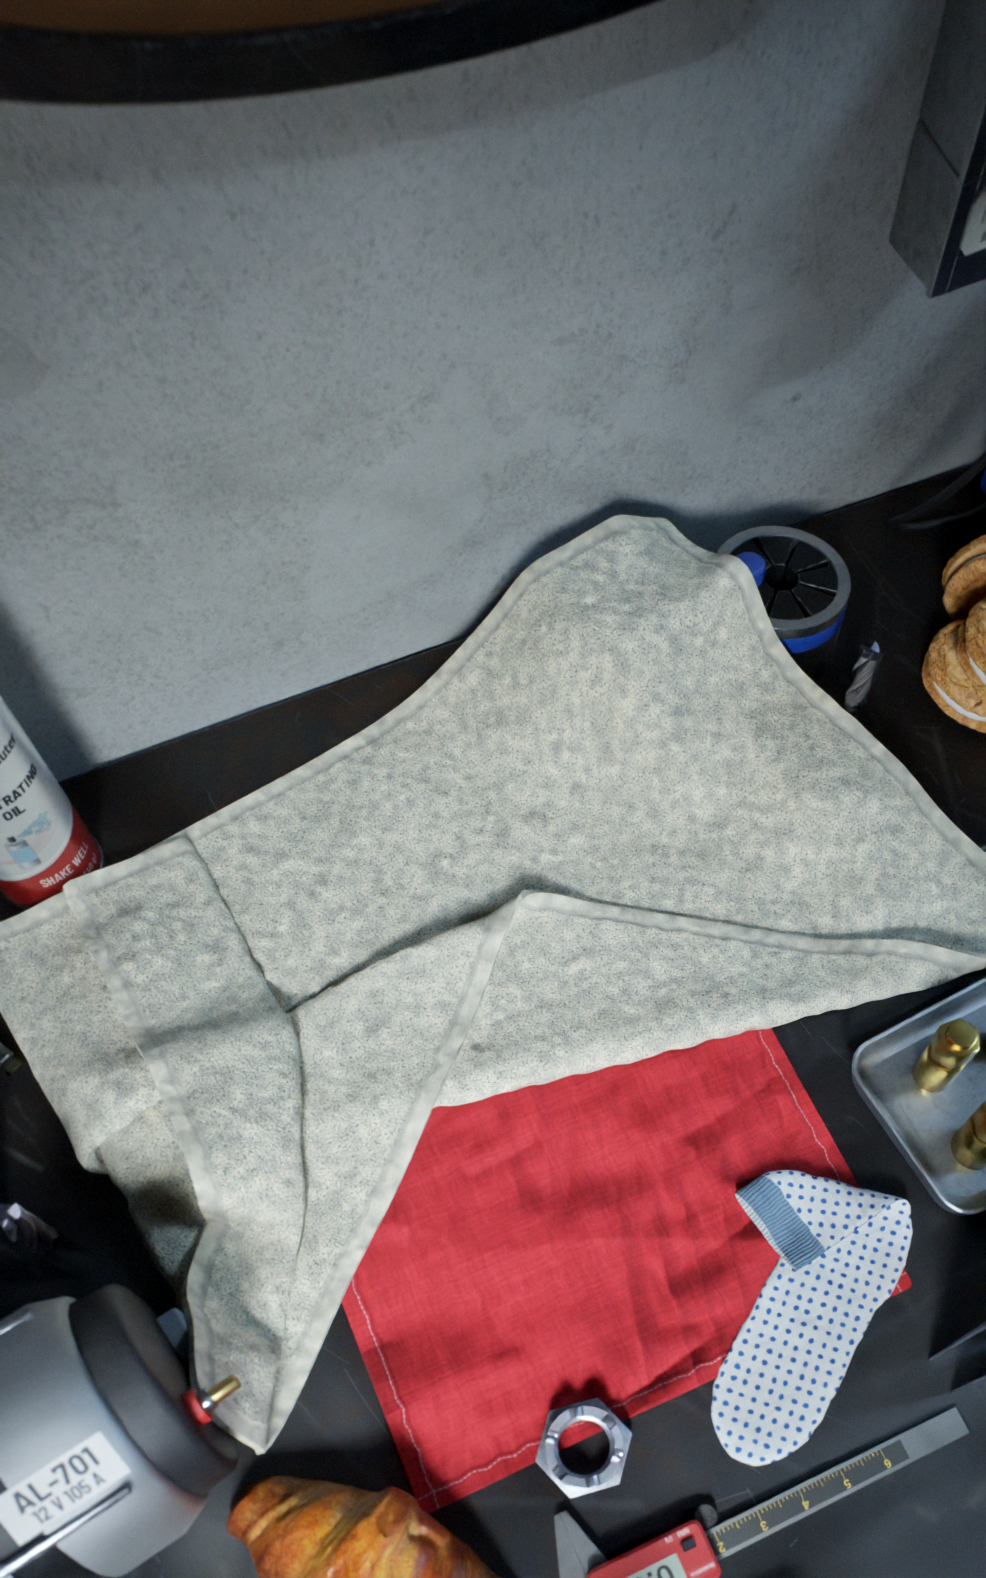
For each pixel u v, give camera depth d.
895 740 0.801
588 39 0.553
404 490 0.685
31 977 0.666
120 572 0.639
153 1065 0.614
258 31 0.479
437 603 0.774
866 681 0.727
